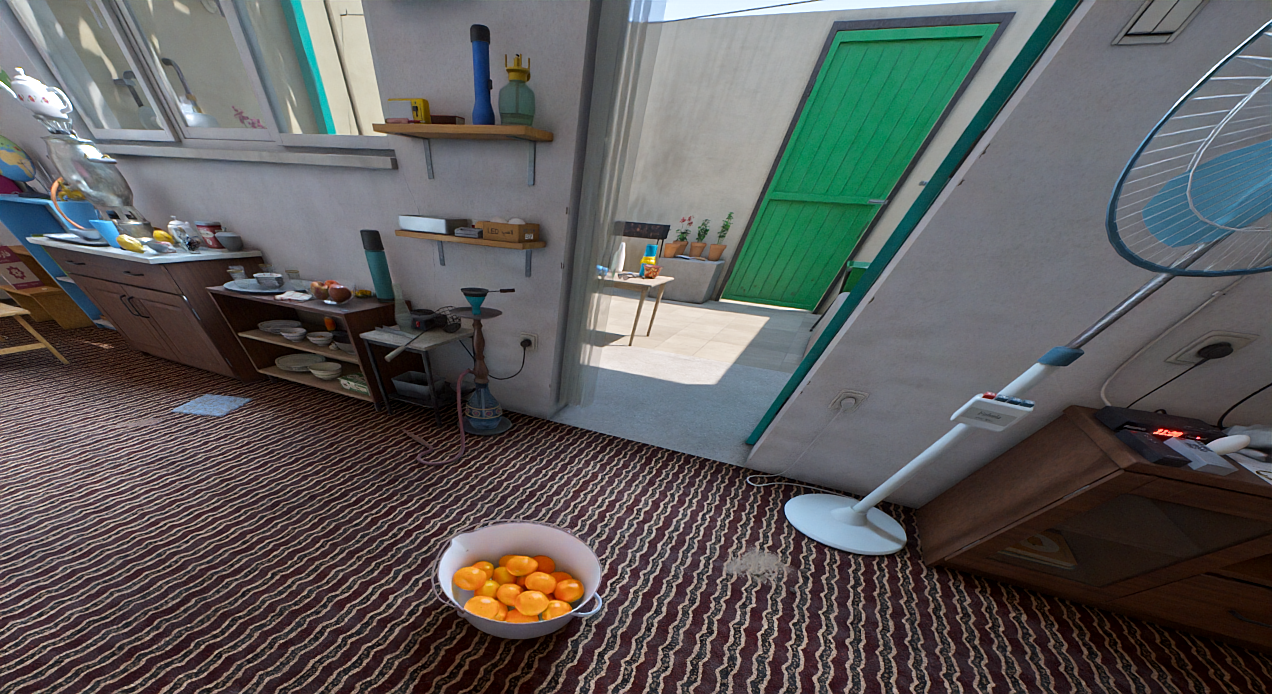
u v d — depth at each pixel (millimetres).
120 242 1476
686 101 3309
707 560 1177
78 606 945
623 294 4350
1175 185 587
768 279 4004
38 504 1218
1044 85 715
